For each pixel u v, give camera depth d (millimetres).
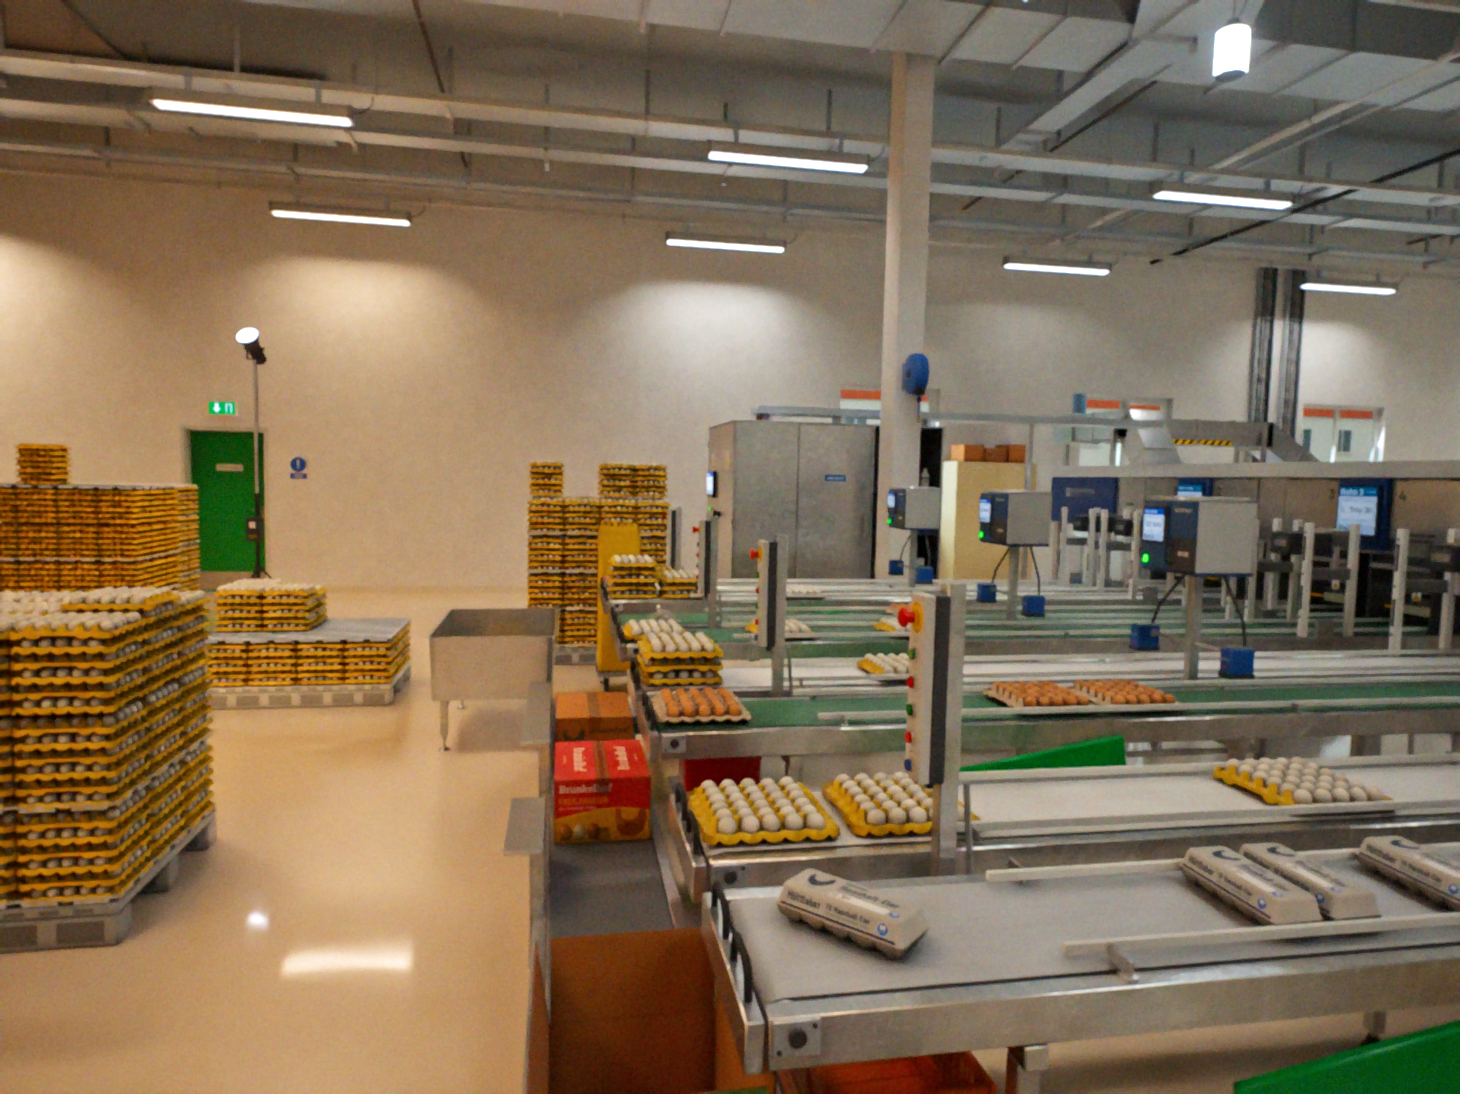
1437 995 1541
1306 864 1732
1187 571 3446
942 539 13228
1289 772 2359
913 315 7808
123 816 3112
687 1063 1850
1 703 2989
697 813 2037
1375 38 7170
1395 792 2377
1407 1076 1511
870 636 4475
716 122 8465
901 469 7895
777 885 1880
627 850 3178
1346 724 3222
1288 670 3841
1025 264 12520
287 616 6423
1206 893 1757
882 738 2901
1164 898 1731
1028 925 1612
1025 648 4588
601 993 1809
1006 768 2962
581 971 1802
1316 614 5570
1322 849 2123
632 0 6600
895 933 1464
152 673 3328
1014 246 12518
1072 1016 1414
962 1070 1690
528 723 4005
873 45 7178
